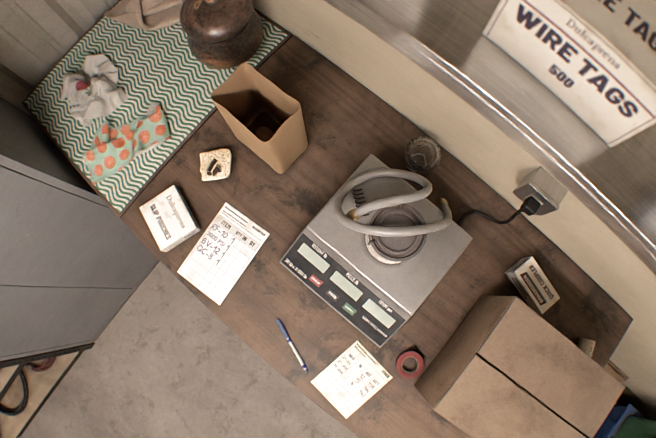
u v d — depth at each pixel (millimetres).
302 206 993
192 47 969
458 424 713
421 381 888
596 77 275
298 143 935
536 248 976
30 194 845
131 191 997
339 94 1046
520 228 985
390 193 884
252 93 934
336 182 1004
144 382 1753
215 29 878
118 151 1006
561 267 967
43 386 1640
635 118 272
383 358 928
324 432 1722
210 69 1060
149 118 1003
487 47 337
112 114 1037
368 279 853
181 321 1809
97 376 1752
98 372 1756
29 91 1108
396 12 342
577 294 954
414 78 852
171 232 944
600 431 1339
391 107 1040
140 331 1797
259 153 959
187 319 1811
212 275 960
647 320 888
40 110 1043
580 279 961
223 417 1730
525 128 327
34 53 1013
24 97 1105
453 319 945
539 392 723
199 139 1024
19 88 1065
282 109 911
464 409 719
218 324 1809
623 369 1298
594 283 959
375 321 885
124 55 1072
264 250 973
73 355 1673
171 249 972
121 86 1053
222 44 936
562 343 740
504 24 308
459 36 339
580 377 727
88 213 1113
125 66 1065
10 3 834
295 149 953
